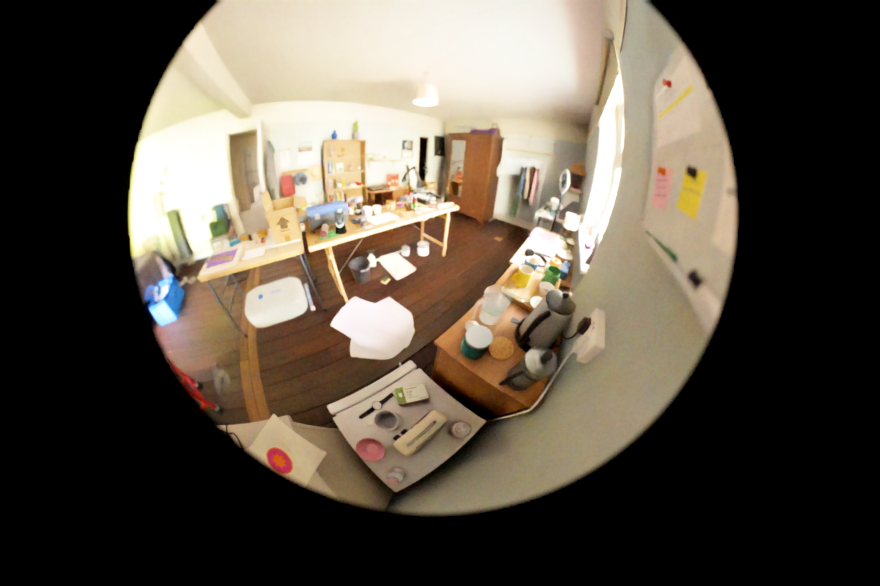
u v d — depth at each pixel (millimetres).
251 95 1023
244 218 2739
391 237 2768
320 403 447
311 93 1721
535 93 1630
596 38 334
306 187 2509
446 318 1348
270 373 462
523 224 3451
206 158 909
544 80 1229
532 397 242
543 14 379
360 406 329
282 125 1829
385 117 3181
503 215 3797
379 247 2439
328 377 655
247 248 797
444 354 475
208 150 903
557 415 122
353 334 1062
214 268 461
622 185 406
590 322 270
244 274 1229
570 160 2439
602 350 170
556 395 196
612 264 348
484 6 466
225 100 579
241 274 1212
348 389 618
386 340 1074
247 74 605
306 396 450
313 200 2674
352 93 2082
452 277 1916
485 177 3308
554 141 2575
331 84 1602
